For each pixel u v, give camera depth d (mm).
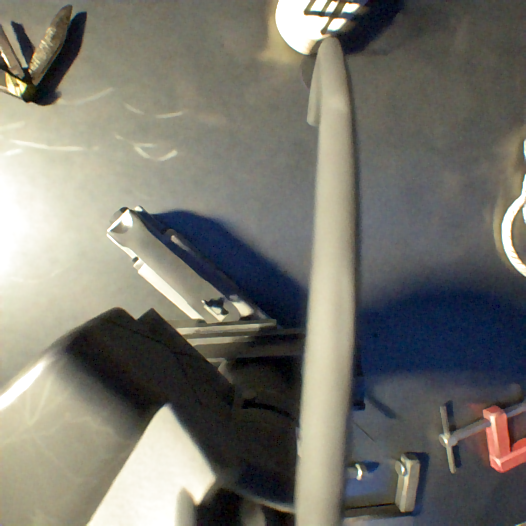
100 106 226
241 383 144
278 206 263
